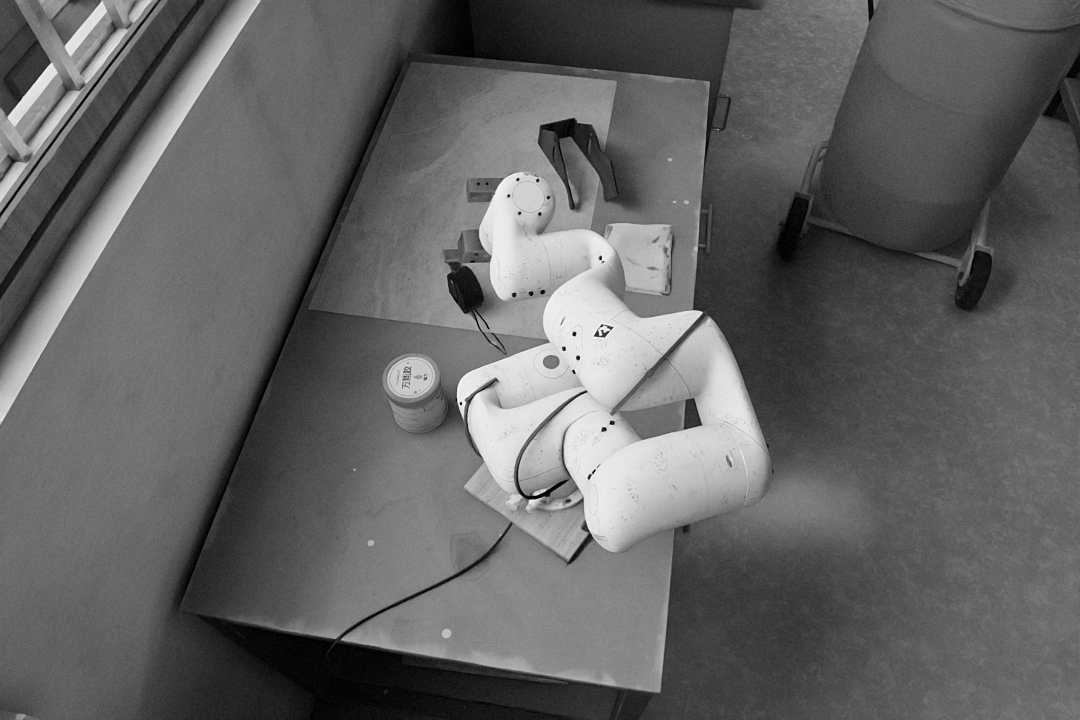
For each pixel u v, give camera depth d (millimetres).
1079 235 2570
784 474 2095
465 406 903
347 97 1529
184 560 1144
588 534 1160
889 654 1839
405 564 1143
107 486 942
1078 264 2500
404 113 1675
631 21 1863
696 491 684
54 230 862
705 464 690
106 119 933
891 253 2517
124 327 938
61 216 870
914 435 2158
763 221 2588
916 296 2422
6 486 773
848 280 2455
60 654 883
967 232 2570
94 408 900
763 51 3088
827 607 1902
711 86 1982
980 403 2214
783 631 1871
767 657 1838
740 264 2488
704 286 2439
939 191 2150
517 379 931
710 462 692
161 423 1044
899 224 2292
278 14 1207
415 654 1080
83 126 895
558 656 1073
